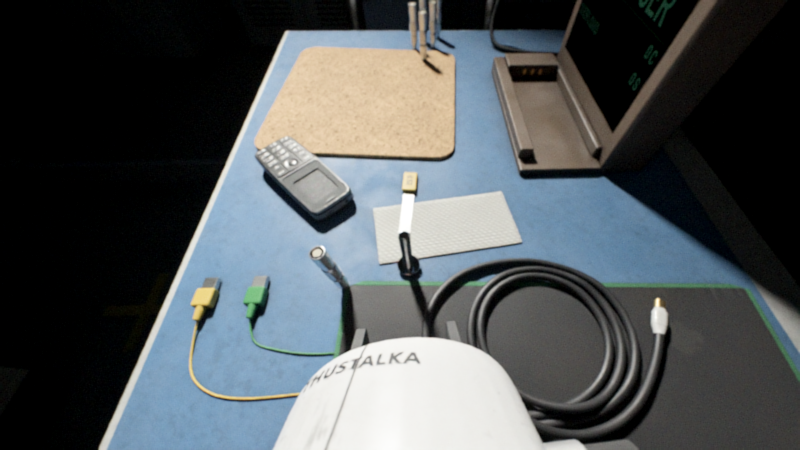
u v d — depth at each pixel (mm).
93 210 1429
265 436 182
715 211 283
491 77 394
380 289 231
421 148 313
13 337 1115
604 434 177
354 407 57
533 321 220
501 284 227
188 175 1401
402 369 65
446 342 79
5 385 834
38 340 1110
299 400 70
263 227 263
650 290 234
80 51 1338
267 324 218
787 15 1706
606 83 283
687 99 233
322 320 220
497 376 73
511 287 234
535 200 284
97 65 1394
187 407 190
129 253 1309
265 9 1916
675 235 265
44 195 1462
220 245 253
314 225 265
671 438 183
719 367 205
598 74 295
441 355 71
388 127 330
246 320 219
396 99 358
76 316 1160
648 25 229
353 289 231
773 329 219
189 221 1404
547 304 227
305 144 314
